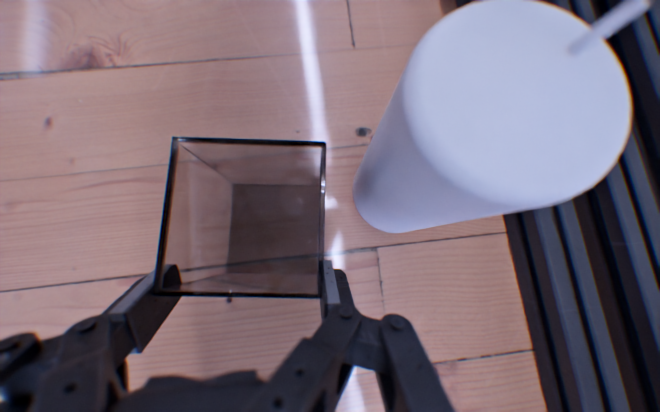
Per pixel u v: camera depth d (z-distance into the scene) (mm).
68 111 197
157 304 108
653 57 184
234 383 66
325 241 186
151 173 191
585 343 155
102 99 200
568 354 151
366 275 183
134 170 191
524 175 63
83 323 81
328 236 187
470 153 64
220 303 177
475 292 183
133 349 96
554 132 60
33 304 174
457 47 67
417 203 97
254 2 218
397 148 84
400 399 66
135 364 169
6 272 177
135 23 211
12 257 179
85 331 79
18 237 181
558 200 67
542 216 162
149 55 207
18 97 198
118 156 192
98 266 179
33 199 186
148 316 102
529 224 169
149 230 184
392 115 84
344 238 187
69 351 73
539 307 170
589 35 52
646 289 156
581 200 187
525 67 59
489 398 172
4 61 203
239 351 172
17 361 71
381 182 113
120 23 211
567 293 155
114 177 190
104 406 57
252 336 174
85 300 175
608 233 172
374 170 117
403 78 75
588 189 185
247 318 176
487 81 62
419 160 74
